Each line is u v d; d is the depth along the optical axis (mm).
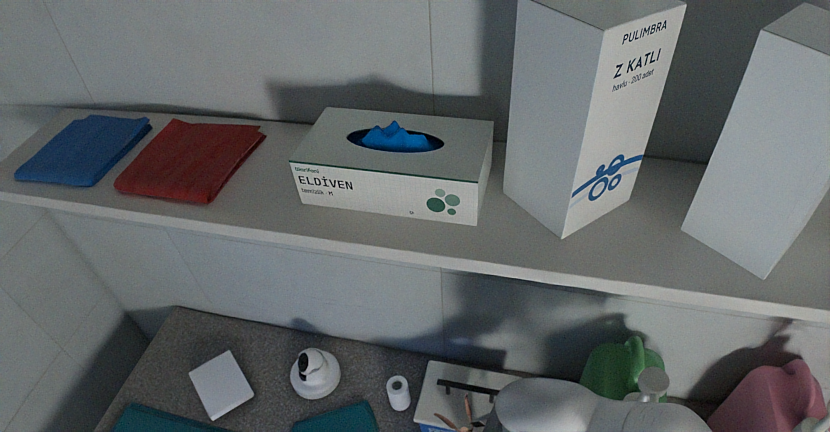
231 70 677
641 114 464
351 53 617
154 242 1056
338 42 609
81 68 735
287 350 1141
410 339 1094
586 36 376
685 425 474
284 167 641
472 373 972
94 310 1257
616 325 887
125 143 683
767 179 420
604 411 561
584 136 430
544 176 502
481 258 513
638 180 589
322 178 550
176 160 648
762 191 430
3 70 776
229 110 732
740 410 817
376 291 988
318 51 625
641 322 865
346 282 990
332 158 540
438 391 949
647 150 617
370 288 985
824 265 482
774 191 420
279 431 1004
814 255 492
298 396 1058
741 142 424
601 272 492
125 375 1396
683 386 981
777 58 363
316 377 1033
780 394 756
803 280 470
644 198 566
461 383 912
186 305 1239
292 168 550
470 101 627
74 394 1212
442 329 1033
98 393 1296
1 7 675
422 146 551
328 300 1056
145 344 1469
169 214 587
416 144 549
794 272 478
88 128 728
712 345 865
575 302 867
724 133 433
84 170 646
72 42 700
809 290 461
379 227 553
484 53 576
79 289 1200
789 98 371
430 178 512
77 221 1077
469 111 638
